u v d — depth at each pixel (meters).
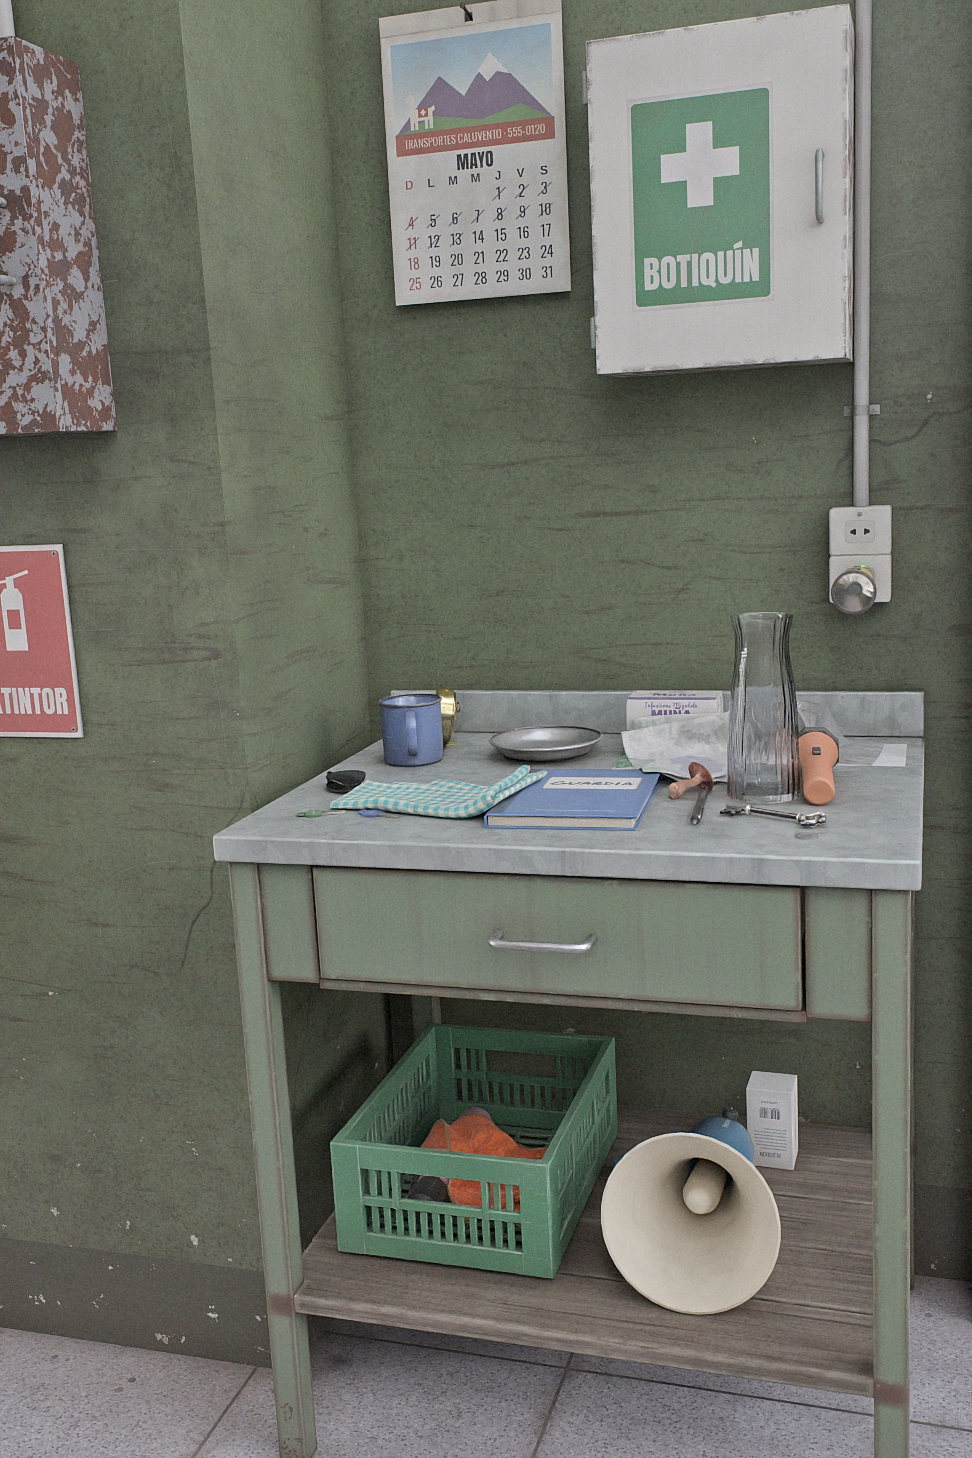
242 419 1.691
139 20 1.561
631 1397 1.785
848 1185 1.830
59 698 1.762
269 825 1.572
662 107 1.663
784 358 1.679
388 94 1.877
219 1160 1.836
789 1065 2.003
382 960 1.523
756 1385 1.796
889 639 1.846
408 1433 1.742
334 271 1.947
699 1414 1.749
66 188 1.569
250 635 1.715
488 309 1.914
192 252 1.597
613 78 1.673
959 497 1.786
